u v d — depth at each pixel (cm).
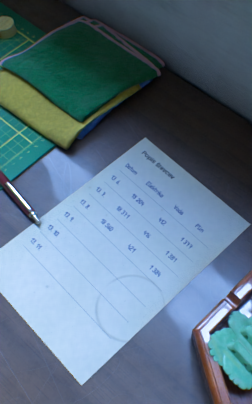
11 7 59.4
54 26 57.9
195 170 48.1
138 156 48.8
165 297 41.7
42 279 42.4
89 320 40.7
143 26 52.8
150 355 39.4
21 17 58.1
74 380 38.4
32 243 44.1
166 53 53.5
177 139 50.0
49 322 40.5
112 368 38.9
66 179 47.5
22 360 39.1
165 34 51.2
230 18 43.0
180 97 52.7
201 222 45.2
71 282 42.3
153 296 41.7
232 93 50.4
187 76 53.8
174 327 40.5
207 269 43.1
